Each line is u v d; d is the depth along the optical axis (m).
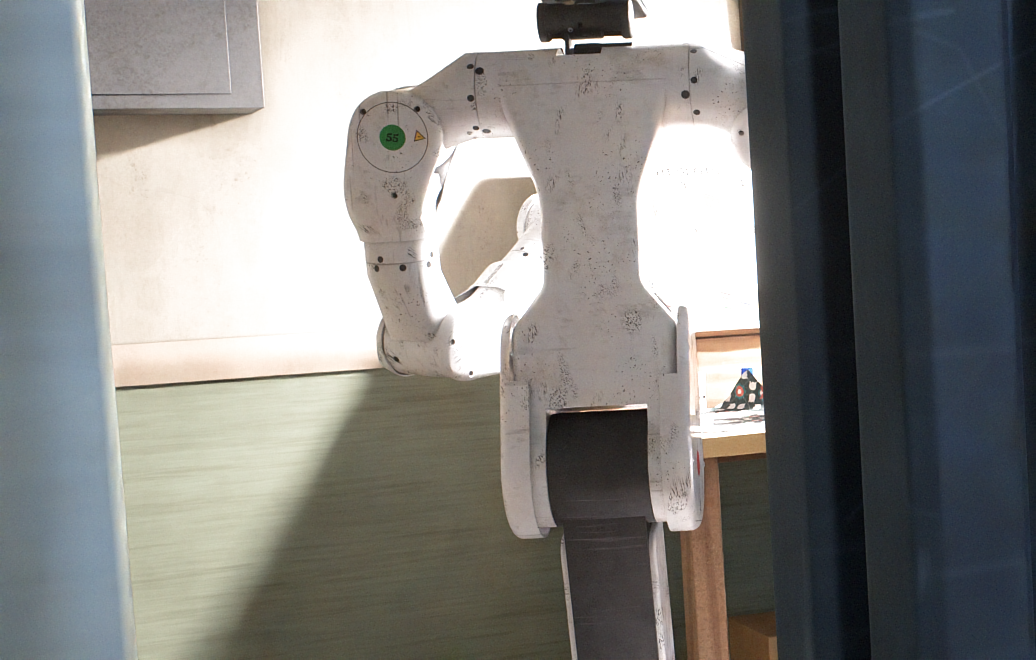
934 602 0.105
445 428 3.048
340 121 2.946
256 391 2.906
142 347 2.822
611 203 2.263
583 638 2.316
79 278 0.169
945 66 0.103
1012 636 0.107
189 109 2.754
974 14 0.104
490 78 2.265
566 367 2.254
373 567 3.004
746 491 3.303
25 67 0.166
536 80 2.267
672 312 3.031
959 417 0.105
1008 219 0.106
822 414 0.115
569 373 2.254
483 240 3.062
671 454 2.229
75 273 0.169
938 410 0.104
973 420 0.105
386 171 2.259
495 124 2.284
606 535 2.275
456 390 3.053
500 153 3.068
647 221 3.084
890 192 0.104
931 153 0.103
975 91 0.104
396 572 3.022
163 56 2.716
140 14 2.698
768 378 0.119
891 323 0.105
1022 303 0.112
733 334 3.068
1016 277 0.107
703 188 3.155
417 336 2.360
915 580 0.105
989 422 0.106
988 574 0.106
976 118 0.105
